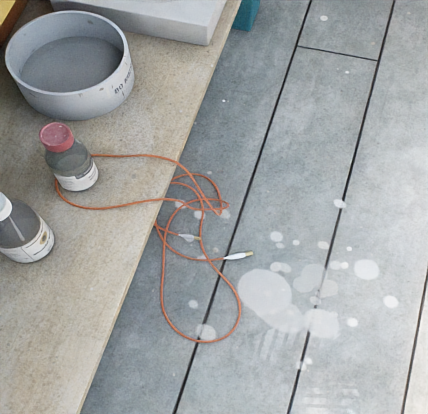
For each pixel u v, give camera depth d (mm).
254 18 1142
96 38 870
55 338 707
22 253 698
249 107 1070
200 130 1051
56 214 773
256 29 1142
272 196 997
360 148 1034
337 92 1082
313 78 1095
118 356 892
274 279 938
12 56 810
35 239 686
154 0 894
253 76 1098
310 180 1009
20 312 721
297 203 992
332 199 994
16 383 687
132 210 775
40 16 820
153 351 894
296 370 881
